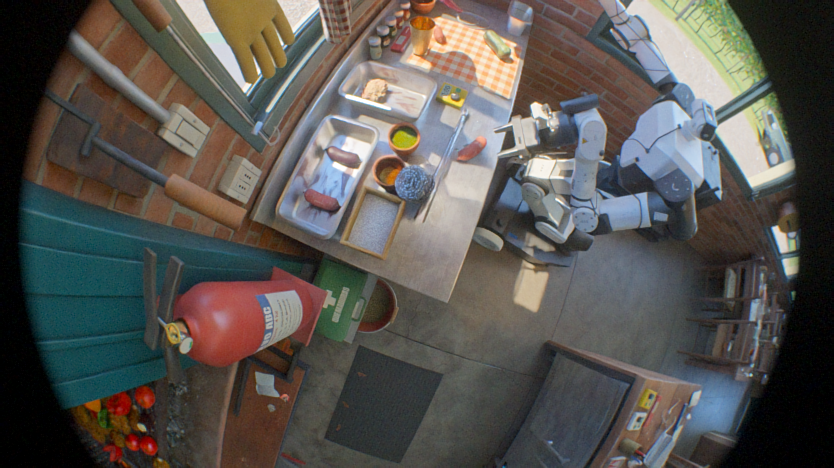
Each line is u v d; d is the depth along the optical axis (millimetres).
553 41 903
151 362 235
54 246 80
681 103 437
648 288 1571
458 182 702
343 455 1316
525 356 1476
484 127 735
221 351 261
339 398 1394
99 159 150
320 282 892
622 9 426
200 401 643
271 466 661
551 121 522
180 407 622
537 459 864
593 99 448
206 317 255
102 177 162
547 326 1511
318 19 529
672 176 417
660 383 604
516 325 1510
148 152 229
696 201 455
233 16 200
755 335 717
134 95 171
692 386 591
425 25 686
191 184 207
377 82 722
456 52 786
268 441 685
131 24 116
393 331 1486
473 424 1388
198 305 258
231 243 520
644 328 1513
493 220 1398
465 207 691
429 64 770
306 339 587
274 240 769
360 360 1443
